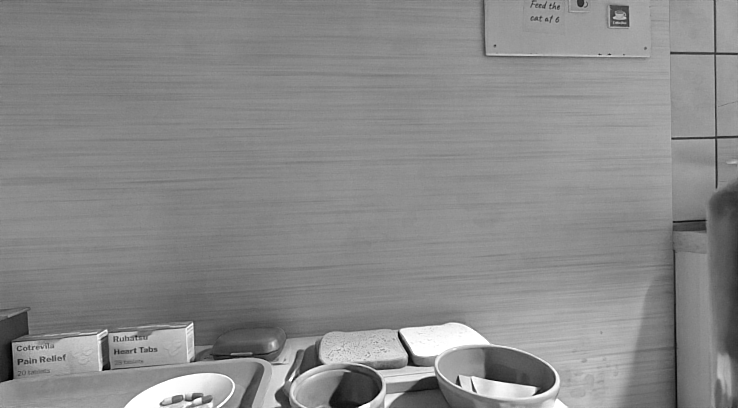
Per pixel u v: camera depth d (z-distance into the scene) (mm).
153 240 527
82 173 513
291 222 550
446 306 583
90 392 393
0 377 417
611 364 621
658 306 629
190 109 529
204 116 532
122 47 516
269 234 547
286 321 552
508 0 574
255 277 545
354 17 555
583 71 602
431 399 364
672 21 620
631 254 620
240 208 541
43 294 511
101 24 512
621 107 612
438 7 570
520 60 589
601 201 611
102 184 517
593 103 606
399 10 563
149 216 525
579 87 602
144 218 525
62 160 510
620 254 618
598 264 613
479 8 578
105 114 515
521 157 592
